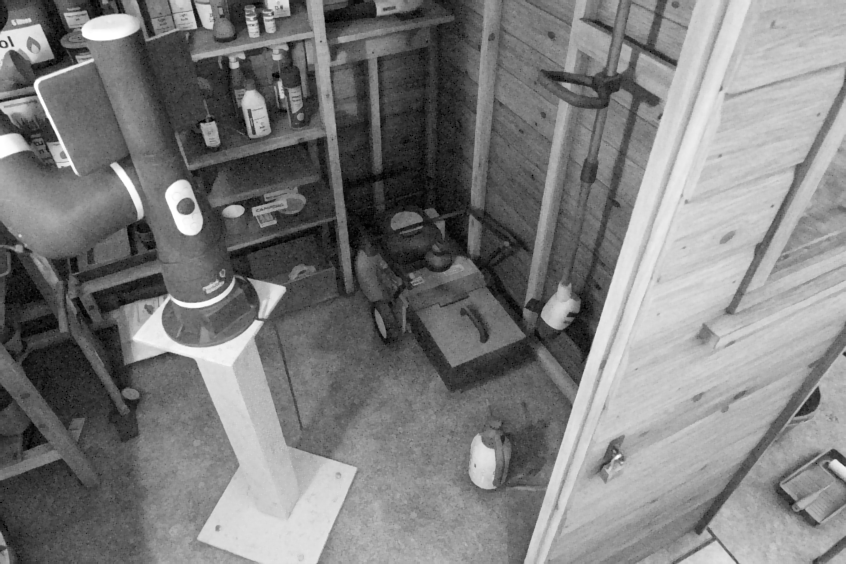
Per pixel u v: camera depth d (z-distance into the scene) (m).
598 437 0.951
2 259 1.695
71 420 2.159
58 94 0.864
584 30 1.477
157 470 2.012
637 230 0.694
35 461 1.789
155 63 0.957
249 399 1.443
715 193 0.649
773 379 1.183
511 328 2.136
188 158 1.931
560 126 1.722
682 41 1.300
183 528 1.867
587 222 1.824
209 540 1.827
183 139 2.018
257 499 1.830
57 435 1.758
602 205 1.732
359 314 2.522
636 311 0.762
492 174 2.272
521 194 2.125
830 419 2.126
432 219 2.296
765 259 0.782
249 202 2.366
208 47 1.725
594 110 1.633
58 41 1.687
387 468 2.009
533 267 2.123
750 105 0.570
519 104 1.956
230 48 1.726
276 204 2.176
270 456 1.638
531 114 1.912
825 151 0.672
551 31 1.691
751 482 1.958
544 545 1.301
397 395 2.223
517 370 2.299
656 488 1.318
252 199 2.380
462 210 2.336
